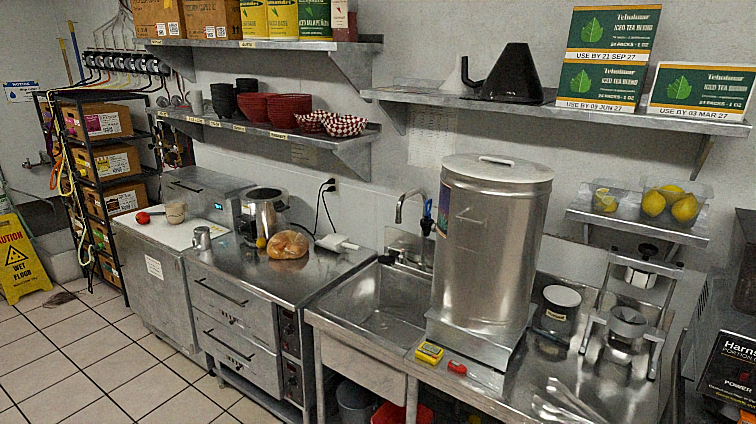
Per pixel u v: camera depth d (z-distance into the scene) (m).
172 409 2.173
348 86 1.839
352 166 1.782
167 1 1.929
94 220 2.941
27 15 3.097
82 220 3.019
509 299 1.238
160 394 2.264
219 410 2.174
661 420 1.421
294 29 1.658
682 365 1.239
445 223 1.262
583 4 1.252
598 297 1.458
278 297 1.620
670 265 1.210
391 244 1.929
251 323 1.782
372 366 1.480
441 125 1.638
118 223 2.259
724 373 0.958
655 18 1.008
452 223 1.233
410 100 1.418
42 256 3.261
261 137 2.274
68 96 2.600
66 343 2.625
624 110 1.098
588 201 1.325
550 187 1.156
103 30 2.812
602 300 1.345
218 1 1.760
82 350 2.569
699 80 0.993
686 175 1.234
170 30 1.982
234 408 2.188
